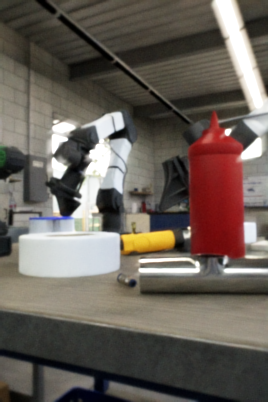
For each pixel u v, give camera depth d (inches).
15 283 16.88
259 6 165.02
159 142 355.96
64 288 15.60
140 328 10.21
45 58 204.96
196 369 9.30
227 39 182.13
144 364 9.96
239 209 18.71
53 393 66.25
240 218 18.74
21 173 183.63
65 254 18.34
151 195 348.70
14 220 177.84
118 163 45.66
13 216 177.36
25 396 51.31
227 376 8.94
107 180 44.92
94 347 10.72
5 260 25.49
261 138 312.28
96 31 184.16
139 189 308.79
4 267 22.09
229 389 8.90
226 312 11.54
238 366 8.83
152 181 352.24
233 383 8.86
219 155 18.52
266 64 230.06
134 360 10.10
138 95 284.87
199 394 11.49
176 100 297.42
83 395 35.08
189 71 237.99
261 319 10.74
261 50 209.70
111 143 47.50
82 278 17.97
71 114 227.06
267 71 239.45
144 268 14.03
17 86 183.15
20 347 12.02
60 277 18.34
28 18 171.17
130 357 10.17
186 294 14.16
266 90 265.43
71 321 11.14
